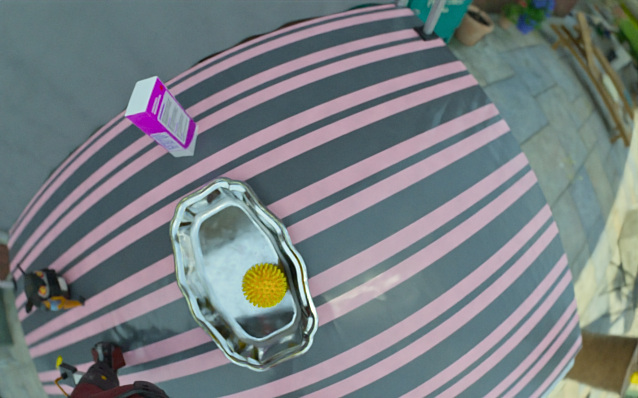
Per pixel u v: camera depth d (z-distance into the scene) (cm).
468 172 48.6
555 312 40.8
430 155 49.3
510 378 37.6
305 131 50.1
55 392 30.4
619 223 134.2
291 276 42.8
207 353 39.9
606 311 113.4
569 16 241.2
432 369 39.4
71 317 38.9
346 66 54.3
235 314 41.8
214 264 43.8
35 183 43.8
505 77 163.7
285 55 55.0
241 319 41.6
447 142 50.1
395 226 45.9
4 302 101.8
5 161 27.7
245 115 50.9
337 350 40.7
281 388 38.7
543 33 194.4
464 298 42.7
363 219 46.1
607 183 144.4
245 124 50.4
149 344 39.5
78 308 39.8
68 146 47.6
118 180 47.6
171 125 39.1
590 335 92.5
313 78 53.3
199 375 38.6
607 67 158.7
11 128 24.3
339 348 40.8
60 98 33.8
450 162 49.0
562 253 44.3
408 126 50.7
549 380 36.0
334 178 47.9
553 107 160.2
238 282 43.2
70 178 47.7
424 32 57.0
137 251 44.0
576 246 130.0
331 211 46.4
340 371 39.7
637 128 179.3
